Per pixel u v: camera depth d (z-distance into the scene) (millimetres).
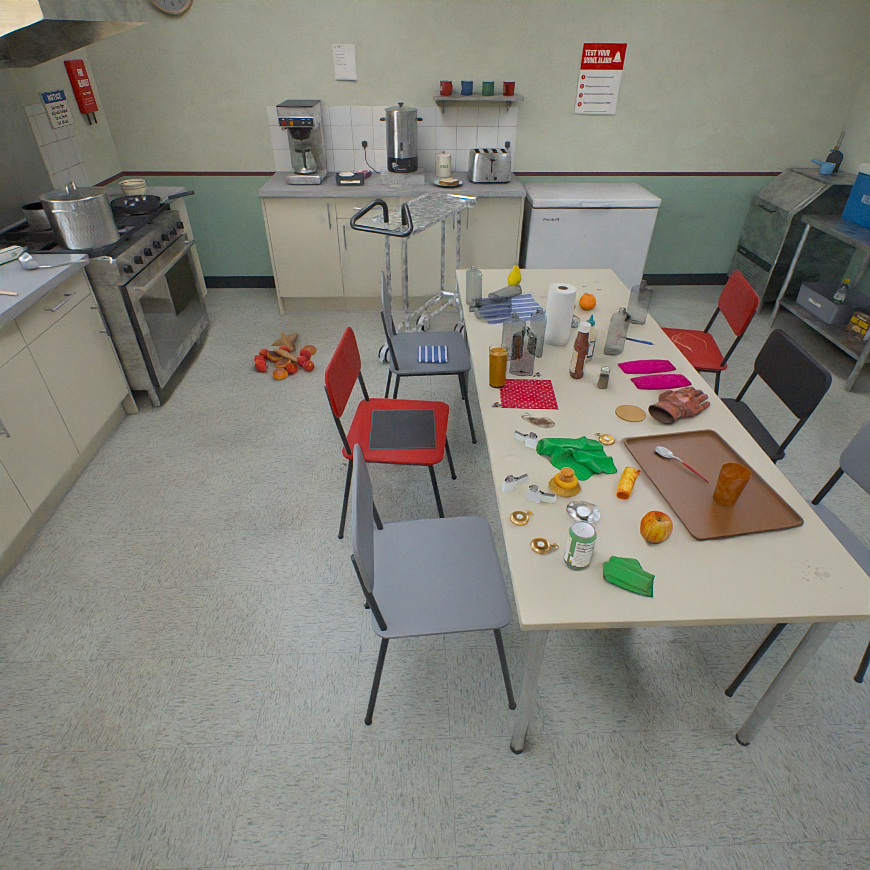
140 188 3412
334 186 3768
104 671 1880
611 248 3995
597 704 1802
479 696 1820
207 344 3828
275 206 3744
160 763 1646
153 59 3708
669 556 1352
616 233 3932
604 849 1482
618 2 3621
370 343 3860
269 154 4075
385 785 1603
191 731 1722
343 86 3840
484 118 3983
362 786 1601
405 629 1511
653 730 1736
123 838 1493
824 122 4089
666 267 4705
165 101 3853
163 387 3366
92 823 1521
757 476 1574
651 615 1215
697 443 1718
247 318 4176
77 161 3545
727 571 1316
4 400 2121
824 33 3764
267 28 3632
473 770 1638
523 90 3896
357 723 1746
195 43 3665
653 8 3647
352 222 2924
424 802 1569
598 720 1760
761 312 4345
